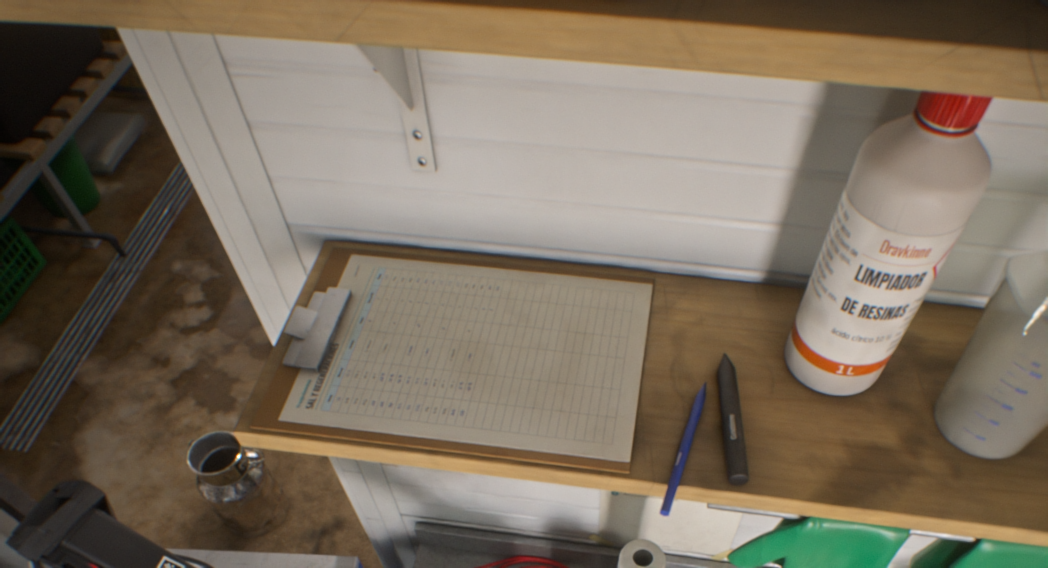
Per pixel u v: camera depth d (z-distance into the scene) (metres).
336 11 0.301
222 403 2.464
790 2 0.294
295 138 0.597
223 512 2.071
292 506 2.261
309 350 0.602
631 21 0.289
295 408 0.580
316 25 0.307
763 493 0.547
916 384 0.601
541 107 0.545
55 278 2.769
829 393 0.589
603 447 0.562
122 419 2.430
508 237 0.656
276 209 0.662
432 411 0.579
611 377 0.597
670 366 0.608
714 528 1.057
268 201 0.655
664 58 0.299
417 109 0.555
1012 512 0.540
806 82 0.501
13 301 2.672
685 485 0.550
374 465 1.040
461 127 0.568
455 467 0.571
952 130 0.414
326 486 2.298
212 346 2.594
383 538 1.247
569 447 0.562
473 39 0.303
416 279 0.654
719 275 0.660
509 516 1.119
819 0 0.295
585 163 0.580
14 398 2.474
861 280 0.491
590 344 0.615
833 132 0.529
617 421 0.574
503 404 0.582
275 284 0.746
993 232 0.580
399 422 0.573
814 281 0.533
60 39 2.616
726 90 0.514
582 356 0.608
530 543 1.156
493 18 0.295
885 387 0.599
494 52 0.307
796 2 0.294
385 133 0.583
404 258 0.669
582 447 0.562
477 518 1.140
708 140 0.549
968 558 0.624
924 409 0.588
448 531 1.166
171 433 2.401
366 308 0.635
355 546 2.193
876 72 0.292
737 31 0.286
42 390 2.495
